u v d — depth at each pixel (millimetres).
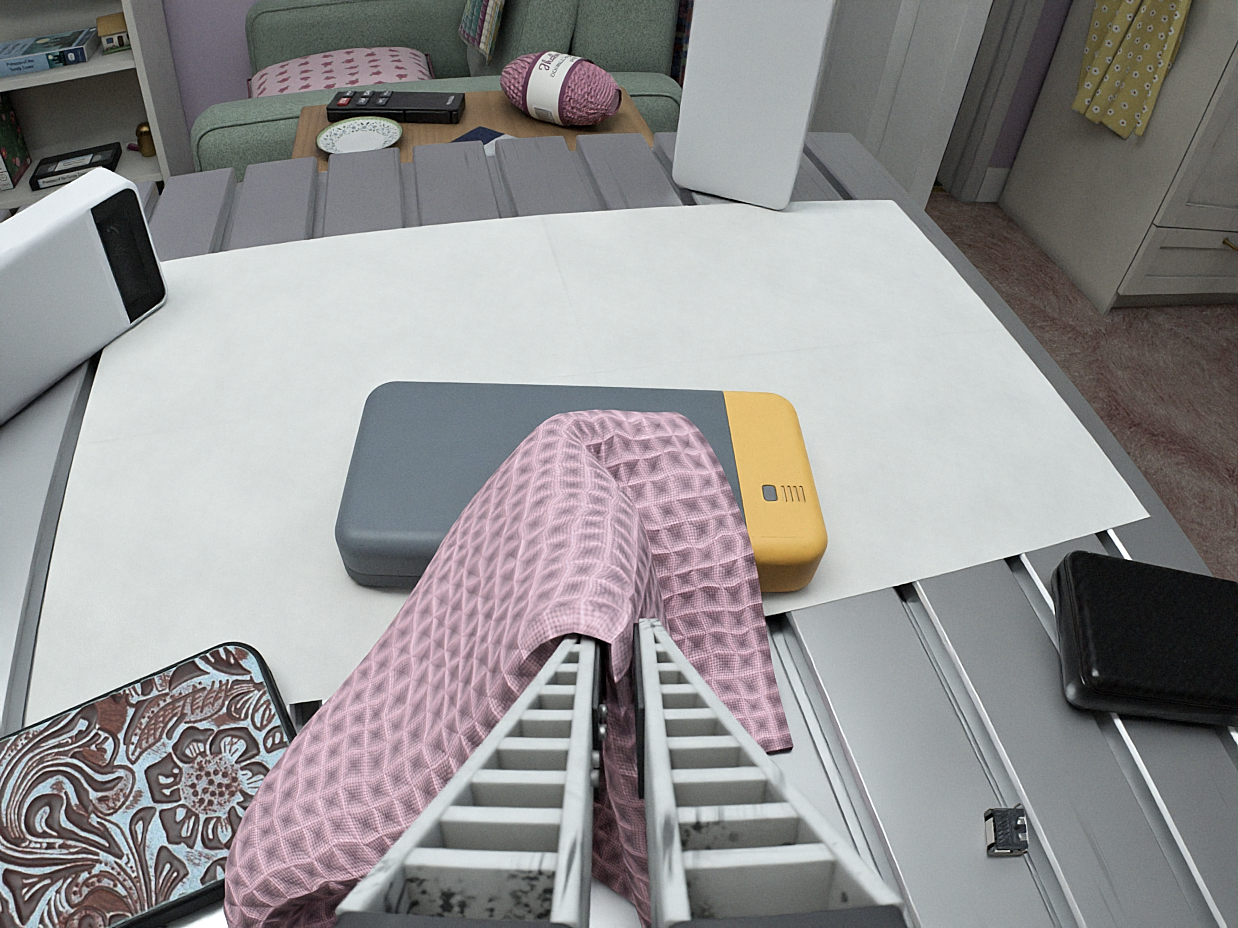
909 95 1075
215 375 326
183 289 364
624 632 146
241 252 388
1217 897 211
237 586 259
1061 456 348
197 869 184
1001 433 353
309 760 189
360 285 377
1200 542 1415
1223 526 1453
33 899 168
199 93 1455
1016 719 256
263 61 1348
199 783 201
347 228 410
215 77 1443
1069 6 1803
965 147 2152
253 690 223
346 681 209
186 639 242
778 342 379
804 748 244
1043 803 235
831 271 426
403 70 1226
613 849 212
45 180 1298
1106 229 1856
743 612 260
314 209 442
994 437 351
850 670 265
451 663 183
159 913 174
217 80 1449
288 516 282
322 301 366
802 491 283
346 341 349
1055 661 273
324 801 177
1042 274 2017
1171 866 228
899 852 222
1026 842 219
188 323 347
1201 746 251
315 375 332
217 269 377
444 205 433
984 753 256
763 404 311
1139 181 1713
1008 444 349
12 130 1290
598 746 121
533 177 462
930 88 1024
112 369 322
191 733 210
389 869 76
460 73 1489
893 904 71
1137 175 1715
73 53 1155
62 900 170
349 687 205
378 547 251
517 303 378
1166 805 234
